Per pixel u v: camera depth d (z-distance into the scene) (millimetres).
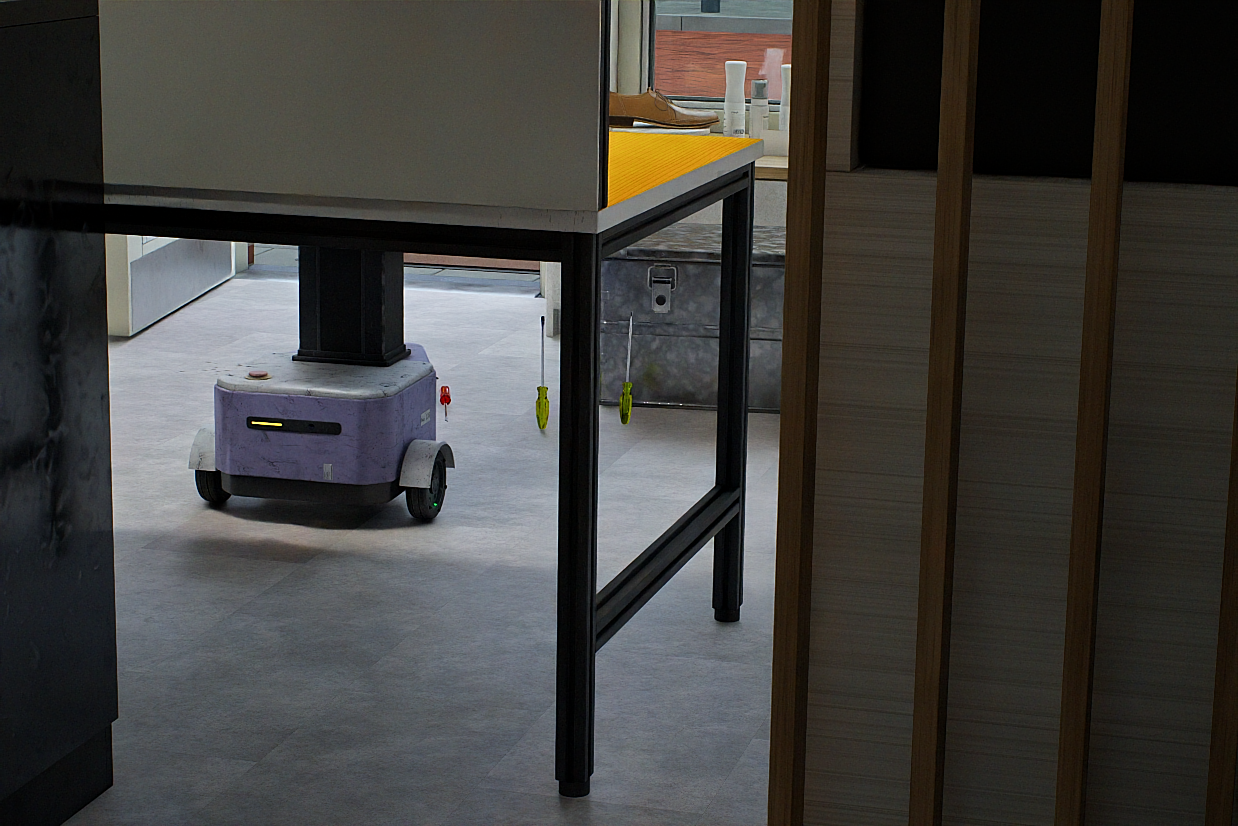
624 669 3719
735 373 3867
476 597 4064
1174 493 2473
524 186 3047
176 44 3141
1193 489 2467
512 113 3032
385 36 3059
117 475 4810
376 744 3391
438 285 6930
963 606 2553
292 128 3119
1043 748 2562
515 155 3042
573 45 2993
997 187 2457
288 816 3134
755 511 4624
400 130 3078
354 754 3352
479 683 3646
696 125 6336
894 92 2500
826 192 2503
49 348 2962
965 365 2502
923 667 2404
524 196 3049
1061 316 2467
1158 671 2514
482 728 3459
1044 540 2517
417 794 3214
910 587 2564
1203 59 2415
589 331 3077
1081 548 2339
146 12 3144
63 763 3088
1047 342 2476
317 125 3108
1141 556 2494
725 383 3875
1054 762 2562
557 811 3165
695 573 4220
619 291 5431
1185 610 2494
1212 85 2418
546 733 3444
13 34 2826
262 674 3669
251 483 4472
